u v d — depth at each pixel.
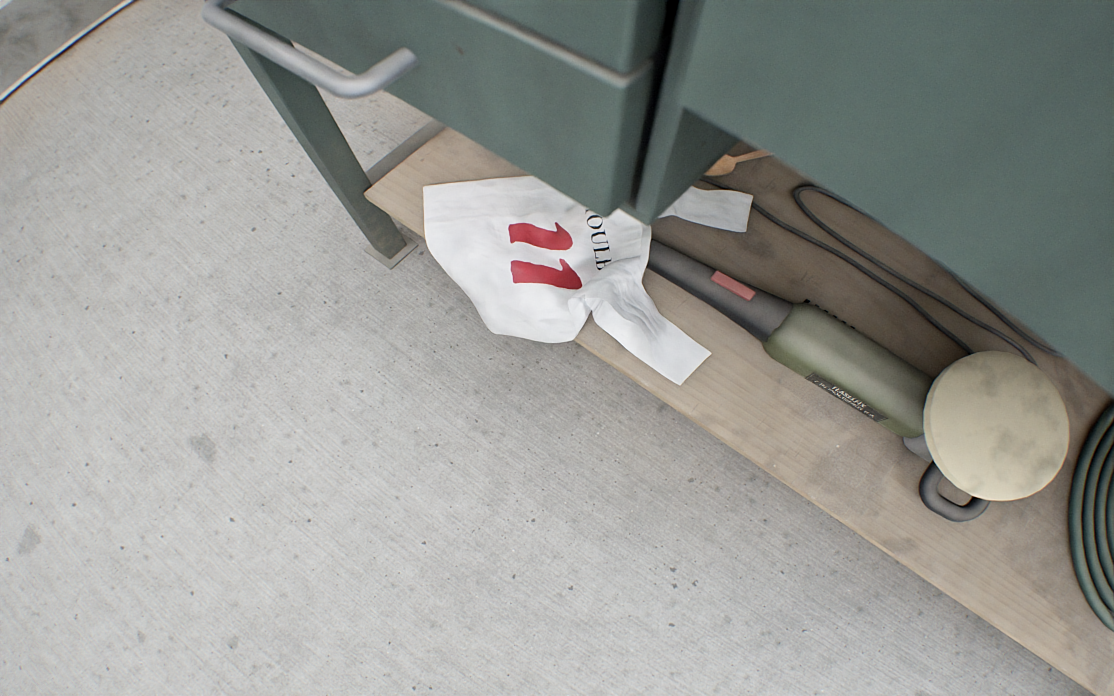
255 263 0.969
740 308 0.662
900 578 0.813
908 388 0.608
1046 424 0.535
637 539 0.836
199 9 1.192
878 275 0.735
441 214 0.742
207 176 1.028
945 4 0.099
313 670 0.763
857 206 0.172
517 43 0.207
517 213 0.748
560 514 0.847
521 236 0.728
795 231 0.745
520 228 0.732
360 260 0.971
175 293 0.951
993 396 0.546
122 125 1.076
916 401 0.604
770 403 0.681
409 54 0.261
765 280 0.730
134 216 1.001
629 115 0.217
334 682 0.759
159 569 0.802
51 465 0.847
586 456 0.874
